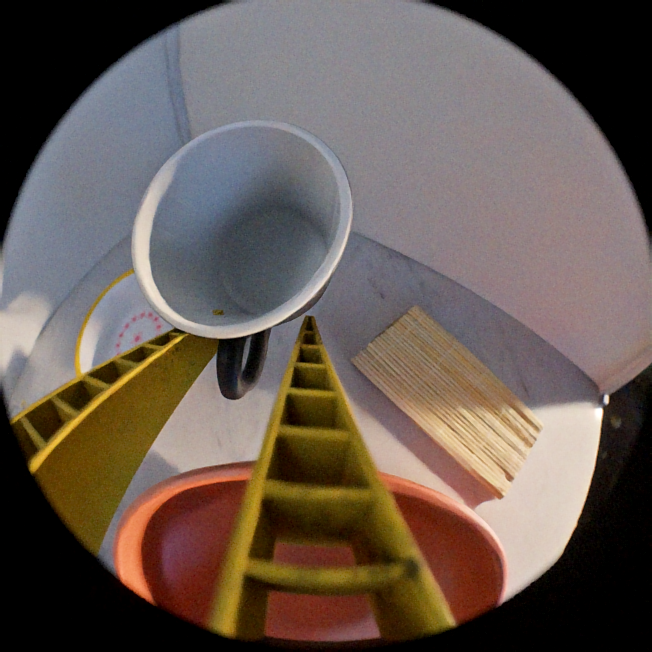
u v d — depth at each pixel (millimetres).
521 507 146
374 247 368
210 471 101
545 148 120
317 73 195
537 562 80
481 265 282
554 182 138
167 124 342
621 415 261
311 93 226
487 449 190
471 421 210
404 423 223
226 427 218
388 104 195
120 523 67
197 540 118
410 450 207
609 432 321
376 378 239
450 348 259
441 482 184
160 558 85
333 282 325
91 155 224
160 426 54
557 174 129
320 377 61
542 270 217
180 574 86
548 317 247
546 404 216
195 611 56
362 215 352
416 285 325
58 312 299
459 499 171
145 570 62
